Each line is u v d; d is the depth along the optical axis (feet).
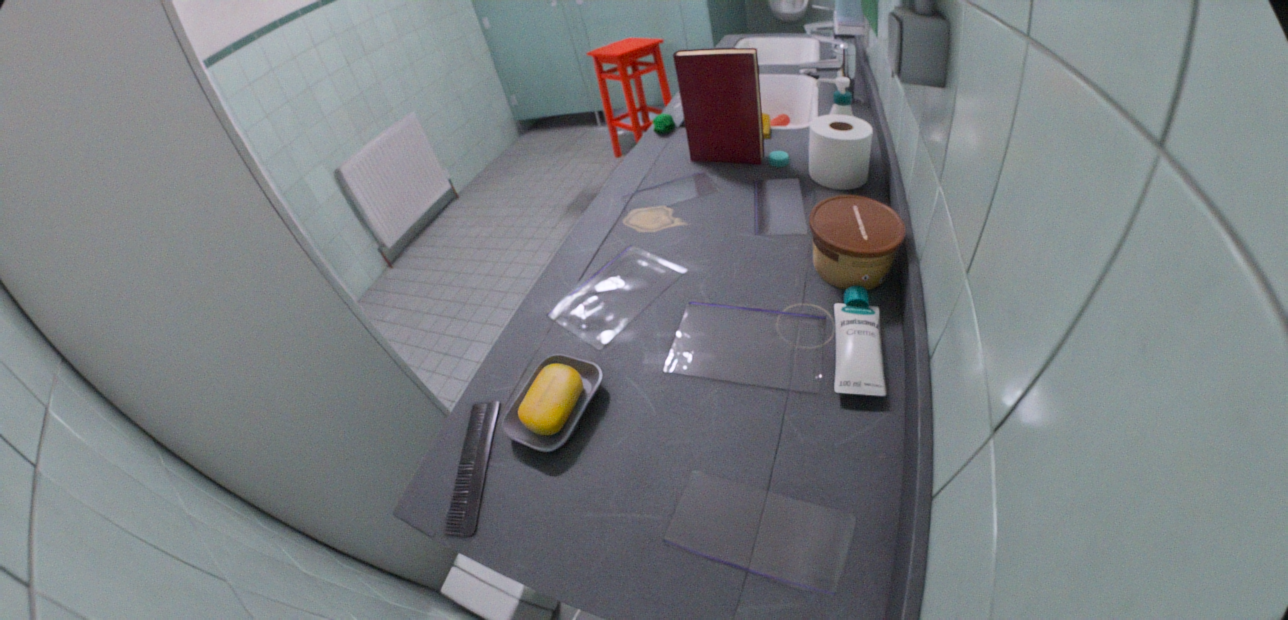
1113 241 0.363
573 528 1.343
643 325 1.887
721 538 1.228
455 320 6.622
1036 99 0.551
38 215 0.636
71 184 0.779
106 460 0.684
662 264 2.131
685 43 8.260
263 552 1.284
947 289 1.180
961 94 0.994
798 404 1.479
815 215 1.780
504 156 10.809
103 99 0.818
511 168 10.126
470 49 9.153
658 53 7.300
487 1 8.604
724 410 1.531
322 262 2.288
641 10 7.947
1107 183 0.366
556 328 1.984
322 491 2.368
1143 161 0.278
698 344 1.756
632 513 1.343
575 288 2.145
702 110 2.473
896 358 1.501
